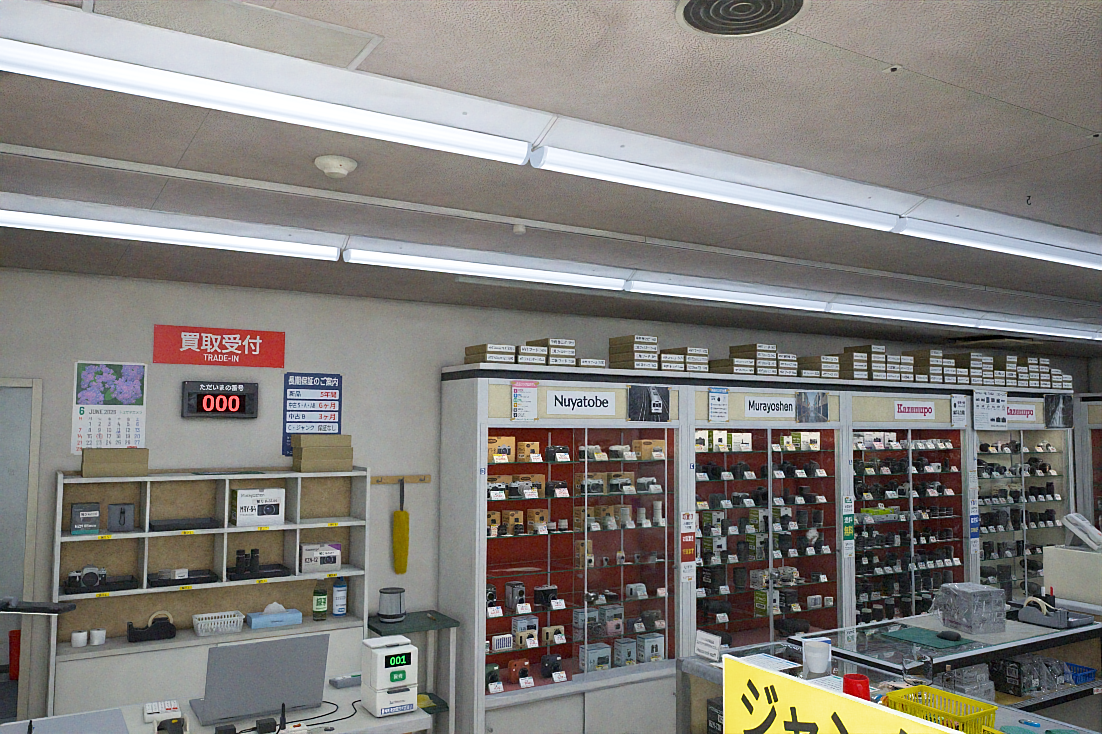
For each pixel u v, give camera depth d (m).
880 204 2.491
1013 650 3.742
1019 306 4.801
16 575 6.534
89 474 3.697
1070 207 2.639
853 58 1.578
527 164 2.234
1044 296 4.360
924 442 6.362
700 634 3.561
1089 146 2.065
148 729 2.666
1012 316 5.127
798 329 6.006
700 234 3.040
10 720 5.436
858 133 1.983
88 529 3.714
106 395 3.941
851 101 1.788
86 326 3.915
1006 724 2.760
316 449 4.194
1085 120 1.892
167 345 4.080
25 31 1.417
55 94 1.777
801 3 1.371
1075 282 3.999
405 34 1.493
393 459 4.626
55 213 2.635
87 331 3.916
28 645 3.727
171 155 2.177
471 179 2.374
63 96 1.787
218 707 2.701
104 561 3.892
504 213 2.754
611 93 1.752
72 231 2.684
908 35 1.486
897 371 6.069
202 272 3.870
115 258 3.552
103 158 2.200
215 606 4.121
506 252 3.378
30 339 3.801
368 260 3.160
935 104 1.802
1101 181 2.359
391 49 1.553
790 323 5.658
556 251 3.353
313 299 4.452
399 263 3.220
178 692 3.811
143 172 2.269
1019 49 1.538
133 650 3.718
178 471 4.070
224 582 3.922
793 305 4.271
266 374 4.311
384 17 1.431
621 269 3.671
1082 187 2.419
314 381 4.431
